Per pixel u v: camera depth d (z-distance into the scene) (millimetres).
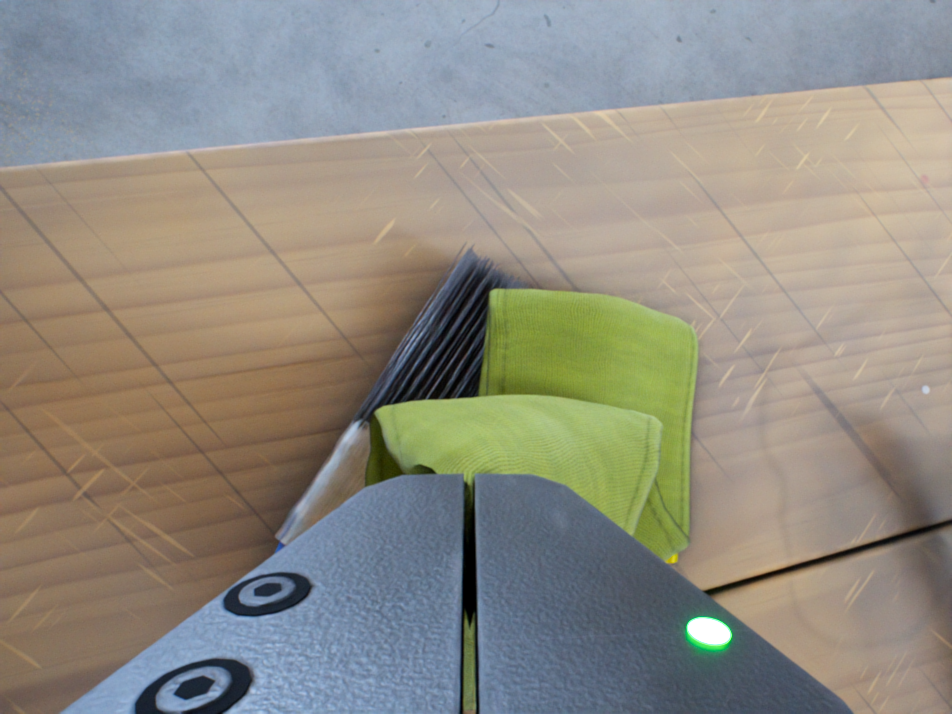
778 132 207
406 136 181
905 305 212
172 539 160
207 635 58
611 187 193
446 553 75
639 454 138
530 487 97
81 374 158
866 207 212
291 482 167
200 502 162
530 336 158
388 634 60
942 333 214
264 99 1035
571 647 60
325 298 172
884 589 202
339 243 174
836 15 1289
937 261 216
